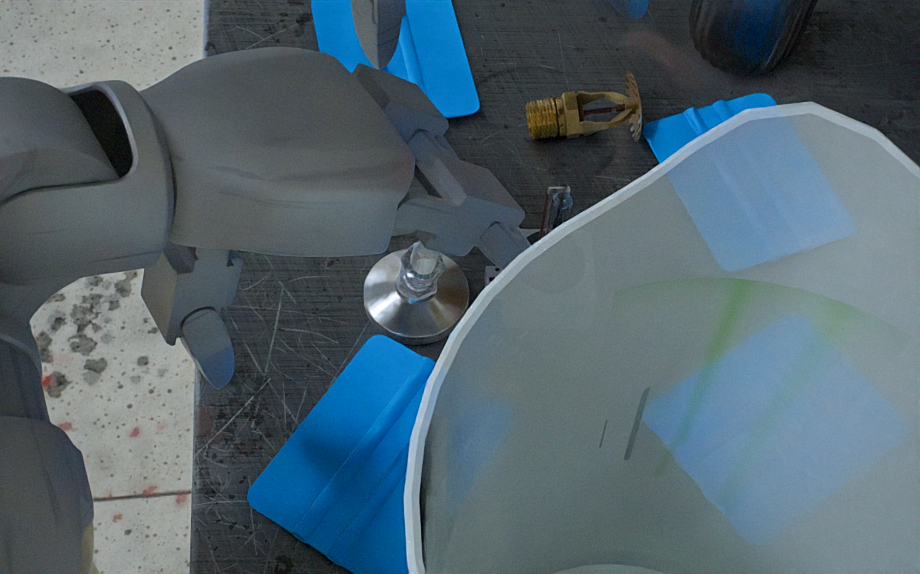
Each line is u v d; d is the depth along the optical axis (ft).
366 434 1.654
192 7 6.229
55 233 1.073
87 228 1.090
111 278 5.274
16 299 1.134
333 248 1.244
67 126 1.093
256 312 1.781
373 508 1.591
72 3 6.196
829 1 2.228
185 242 1.199
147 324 5.155
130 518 4.665
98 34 6.085
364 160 1.221
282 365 1.734
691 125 2.010
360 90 1.316
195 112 1.186
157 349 5.089
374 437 1.648
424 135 1.484
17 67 5.930
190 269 1.293
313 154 1.196
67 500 0.978
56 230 1.072
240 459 1.648
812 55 2.147
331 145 1.214
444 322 1.754
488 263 1.854
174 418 4.914
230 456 1.650
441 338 1.766
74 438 4.839
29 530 0.938
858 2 2.231
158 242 1.149
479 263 1.853
